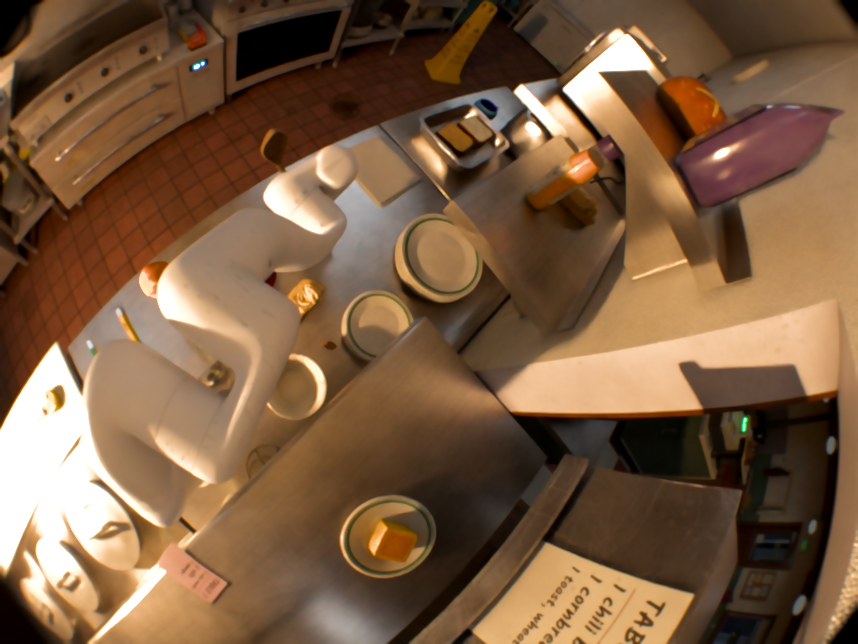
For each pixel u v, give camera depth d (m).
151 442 0.180
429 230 0.894
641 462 2.326
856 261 0.093
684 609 0.068
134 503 0.200
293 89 1.805
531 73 3.330
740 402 0.242
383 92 2.148
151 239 1.248
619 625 0.083
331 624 0.380
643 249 0.403
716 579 0.093
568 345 0.448
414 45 2.477
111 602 0.250
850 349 0.081
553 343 0.488
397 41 2.142
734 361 0.229
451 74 2.432
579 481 0.185
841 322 0.103
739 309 0.219
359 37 1.833
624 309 0.404
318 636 0.359
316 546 0.423
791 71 0.369
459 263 0.916
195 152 1.426
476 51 2.916
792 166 0.143
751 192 0.311
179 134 1.378
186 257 0.210
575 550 0.142
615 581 0.108
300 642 0.338
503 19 3.664
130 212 1.188
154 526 0.438
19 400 0.268
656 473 2.259
